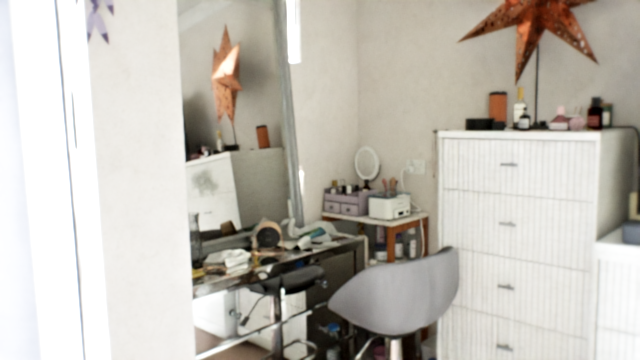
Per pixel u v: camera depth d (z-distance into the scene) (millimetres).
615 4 2045
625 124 2065
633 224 1628
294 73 2608
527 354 1985
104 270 1342
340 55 2842
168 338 1491
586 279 1811
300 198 2525
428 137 2682
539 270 1921
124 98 1348
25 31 1273
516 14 2071
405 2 2691
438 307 1927
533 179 1900
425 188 2726
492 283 2056
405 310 1825
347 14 2859
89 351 1455
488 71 2427
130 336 1407
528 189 1918
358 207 2636
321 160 2792
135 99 1370
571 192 1815
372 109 2908
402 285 1808
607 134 1778
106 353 1377
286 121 2481
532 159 1895
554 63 2224
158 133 1424
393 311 1821
